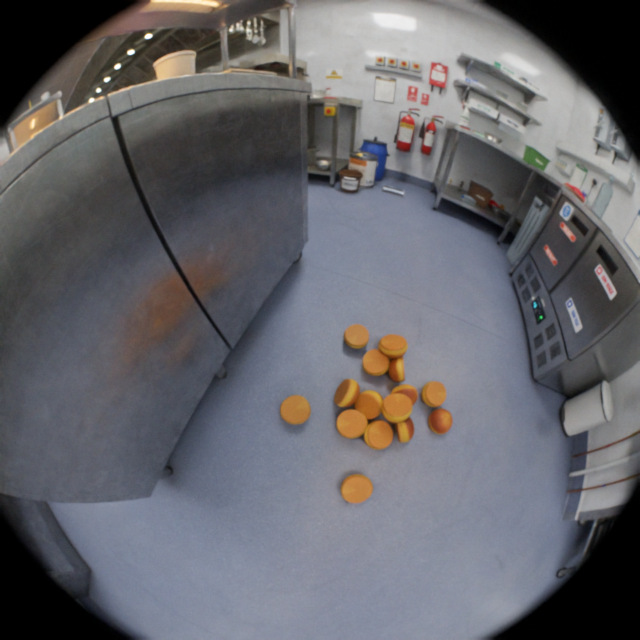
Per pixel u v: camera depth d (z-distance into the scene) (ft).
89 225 0.524
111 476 0.813
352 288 3.401
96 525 0.895
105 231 0.624
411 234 4.408
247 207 1.642
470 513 1.397
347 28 1.838
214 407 2.345
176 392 1.537
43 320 0.399
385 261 3.801
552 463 1.349
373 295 3.323
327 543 1.443
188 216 1.120
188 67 0.539
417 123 4.494
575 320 1.444
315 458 2.048
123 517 1.215
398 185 6.383
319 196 5.409
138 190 0.736
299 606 0.819
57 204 0.311
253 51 3.154
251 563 1.231
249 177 1.472
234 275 1.881
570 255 1.567
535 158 2.250
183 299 1.357
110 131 0.352
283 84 1.062
